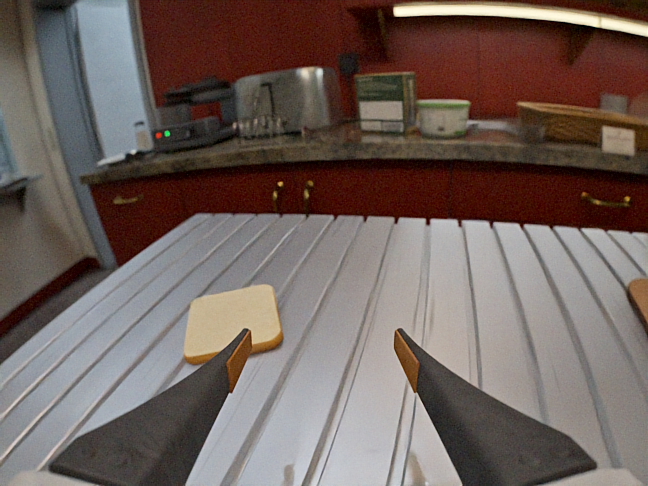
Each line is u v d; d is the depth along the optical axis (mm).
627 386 187
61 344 306
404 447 203
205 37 1206
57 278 1990
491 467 60
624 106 770
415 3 750
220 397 109
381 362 265
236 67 1250
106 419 219
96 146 2037
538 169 624
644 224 585
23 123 1594
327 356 278
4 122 1451
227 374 120
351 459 189
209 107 1339
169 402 85
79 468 50
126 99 2201
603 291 295
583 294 298
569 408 188
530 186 647
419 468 176
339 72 1155
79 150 1893
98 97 1933
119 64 2052
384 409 223
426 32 1002
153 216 1008
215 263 452
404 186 738
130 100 2244
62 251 2043
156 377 264
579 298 294
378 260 415
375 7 796
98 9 1712
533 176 635
